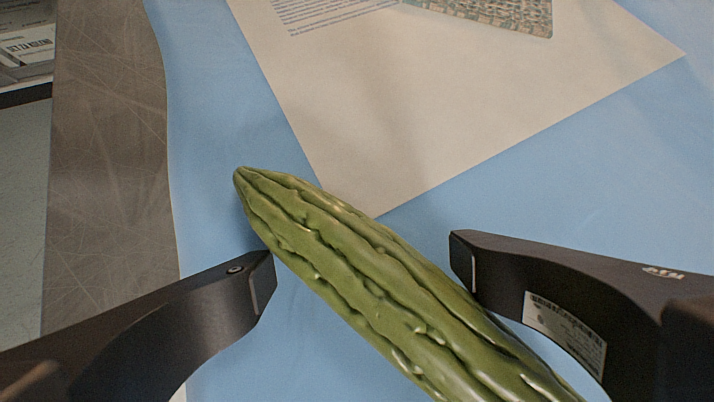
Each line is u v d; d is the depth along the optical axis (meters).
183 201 0.113
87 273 0.100
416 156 0.128
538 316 0.062
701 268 0.113
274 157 0.124
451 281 0.078
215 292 0.066
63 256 0.102
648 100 0.152
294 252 0.080
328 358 0.093
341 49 0.155
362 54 0.155
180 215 0.111
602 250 0.114
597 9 0.185
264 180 0.091
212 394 0.087
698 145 0.140
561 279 0.056
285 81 0.143
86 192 0.113
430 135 0.133
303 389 0.089
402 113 0.138
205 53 0.149
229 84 0.141
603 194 0.125
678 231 0.119
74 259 0.102
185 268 0.102
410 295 0.067
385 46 0.158
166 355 0.056
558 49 0.165
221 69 0.145
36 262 0.909
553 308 0.058
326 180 0.120
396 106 0.140
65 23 0.154
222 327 0.068
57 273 0.100
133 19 0.158
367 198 0.117
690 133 0.143
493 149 0.132
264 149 0.126
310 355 0.093
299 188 0.088
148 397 0.051
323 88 0.142
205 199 0.114
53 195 0.112
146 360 0.051
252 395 0.087
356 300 0.068
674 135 0.142
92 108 0.131
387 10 0.173
